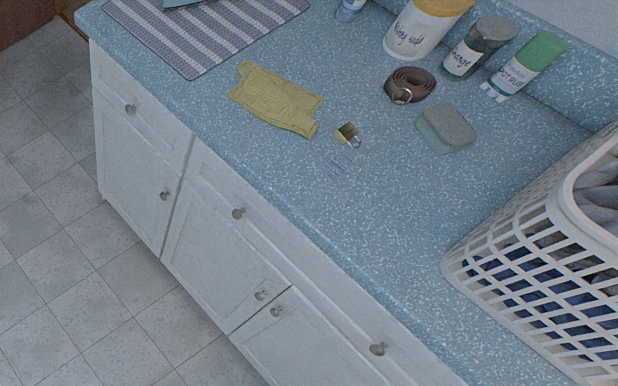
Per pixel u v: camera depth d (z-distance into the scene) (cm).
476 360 62.1
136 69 92.0
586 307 51.6
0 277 177.7
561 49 66.8
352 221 72.5
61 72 217.2
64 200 188.1
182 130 93.4
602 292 53.7
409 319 66.4
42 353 163.3
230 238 103.2
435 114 74.6
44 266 177.2
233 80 87.0
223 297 128.0
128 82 101.4
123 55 93.7
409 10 77.7
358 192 74.4
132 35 95.2
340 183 75.4
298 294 92.2
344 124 77.4
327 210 73.8
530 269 58.3
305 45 88.2
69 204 187.0
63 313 168.4
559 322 59.6
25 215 187.7
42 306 170.6
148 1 98.3
